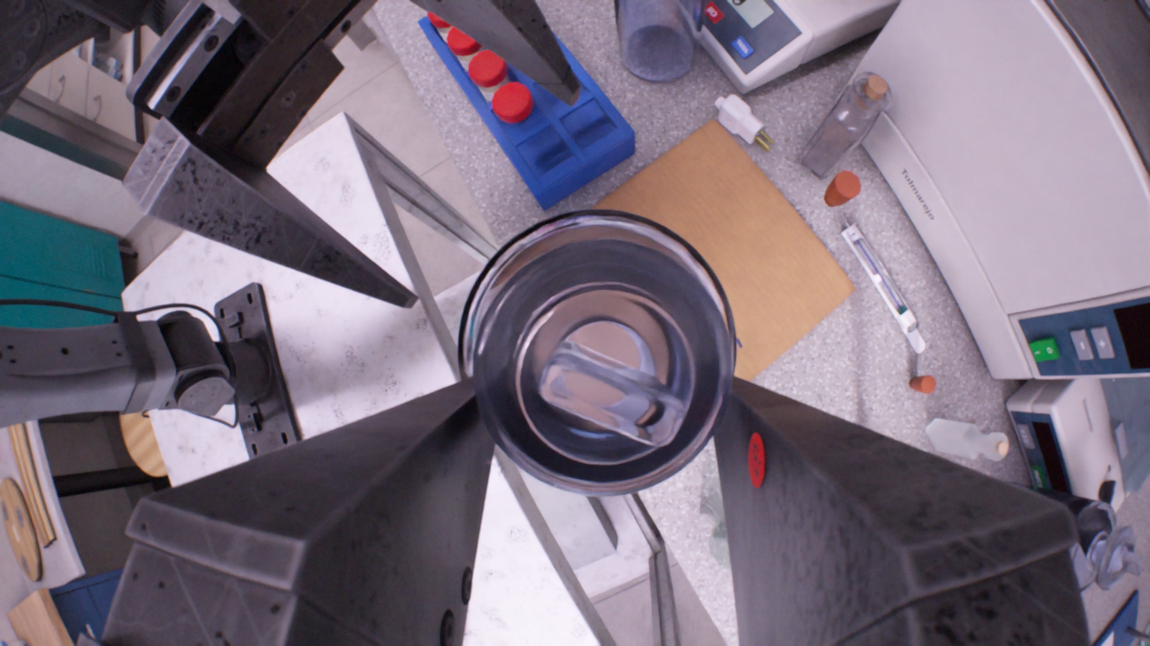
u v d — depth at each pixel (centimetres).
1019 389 38.8
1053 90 19.6
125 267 163.0
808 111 46.2
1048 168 23.1
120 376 27.2
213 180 11.9
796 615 5.8
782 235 44.7
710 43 45.7
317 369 47.2
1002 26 20.8
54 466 112.1
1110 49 15.5
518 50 16.6
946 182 34.8
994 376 39.0
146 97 11.3
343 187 49.3
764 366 43.5
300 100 17.2
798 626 5.7
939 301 42.3
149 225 161.4
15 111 76.7
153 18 12.7
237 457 47.2
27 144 87.9
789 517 6.6
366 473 5.9
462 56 44.3
